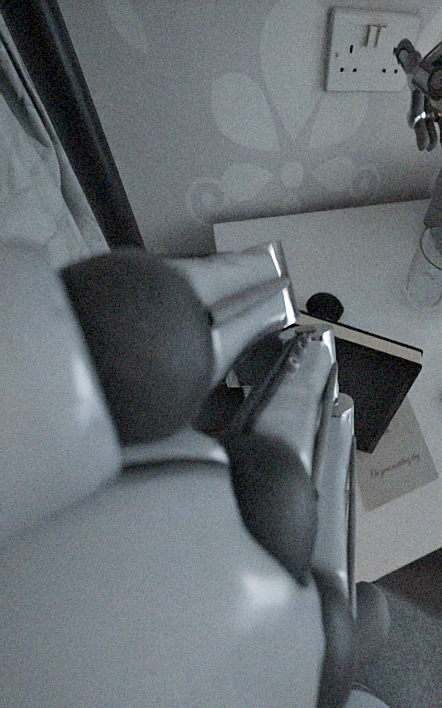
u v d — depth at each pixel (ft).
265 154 1.892
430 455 1.674
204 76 1.532
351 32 1.582
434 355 1.927
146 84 1.481
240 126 1.739
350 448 0.334
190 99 1.578
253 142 1.821
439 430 1.746
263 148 1.863
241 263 0.193
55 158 1.323
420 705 3.351
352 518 0.253
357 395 1.226
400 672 3.427
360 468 1.583
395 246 2.213
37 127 1.230
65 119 0.599
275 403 0.185
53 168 1.331
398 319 1.981
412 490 1.588
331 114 1.857
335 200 2.290
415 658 3.498
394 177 2.321
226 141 1.769
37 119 1.212
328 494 0.244
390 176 2.303
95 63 1.374
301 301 1.903
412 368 1.035
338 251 2.103
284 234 2.075
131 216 0.795
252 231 2.037
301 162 2.002
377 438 1.467
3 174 0.989
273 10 1.447
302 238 2.090
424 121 1.298
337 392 0.328
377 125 1.999
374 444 1.522
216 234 1.977
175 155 1.732
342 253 2.102
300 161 1.995
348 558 0.223
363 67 1.712
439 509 1.584
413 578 2.140
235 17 1.421
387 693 3.339
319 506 0.230
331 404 0.238
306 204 2.231
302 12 1.487
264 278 0.211
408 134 2.115
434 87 1.058
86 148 0.643
